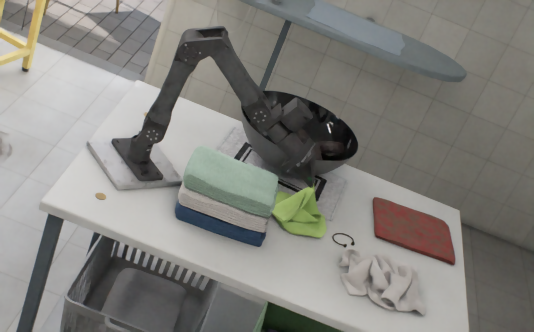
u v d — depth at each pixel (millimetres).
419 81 4197
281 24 4177
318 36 4174
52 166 3655
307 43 4201
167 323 2631
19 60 4321
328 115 2676
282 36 3740
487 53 4072
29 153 3676
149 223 2105
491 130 4257
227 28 4234
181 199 2127
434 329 2156
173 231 2112
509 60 4070
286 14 3626
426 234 2514
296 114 2187
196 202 2120
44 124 3908
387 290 2154
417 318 2169
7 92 4026
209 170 2143
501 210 4462
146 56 4876
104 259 2793
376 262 2227
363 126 4365
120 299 2644
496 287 4113
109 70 4574
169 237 2086
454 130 4291
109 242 2766
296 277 2133
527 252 4522
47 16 4856
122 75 4578
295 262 2186
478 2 3963
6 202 3345
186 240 2100
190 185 2115
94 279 2720
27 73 4240
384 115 4316
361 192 2619
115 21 5127
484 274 4175
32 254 3148
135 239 2038
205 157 2185
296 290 2088
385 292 2153
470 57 4096
